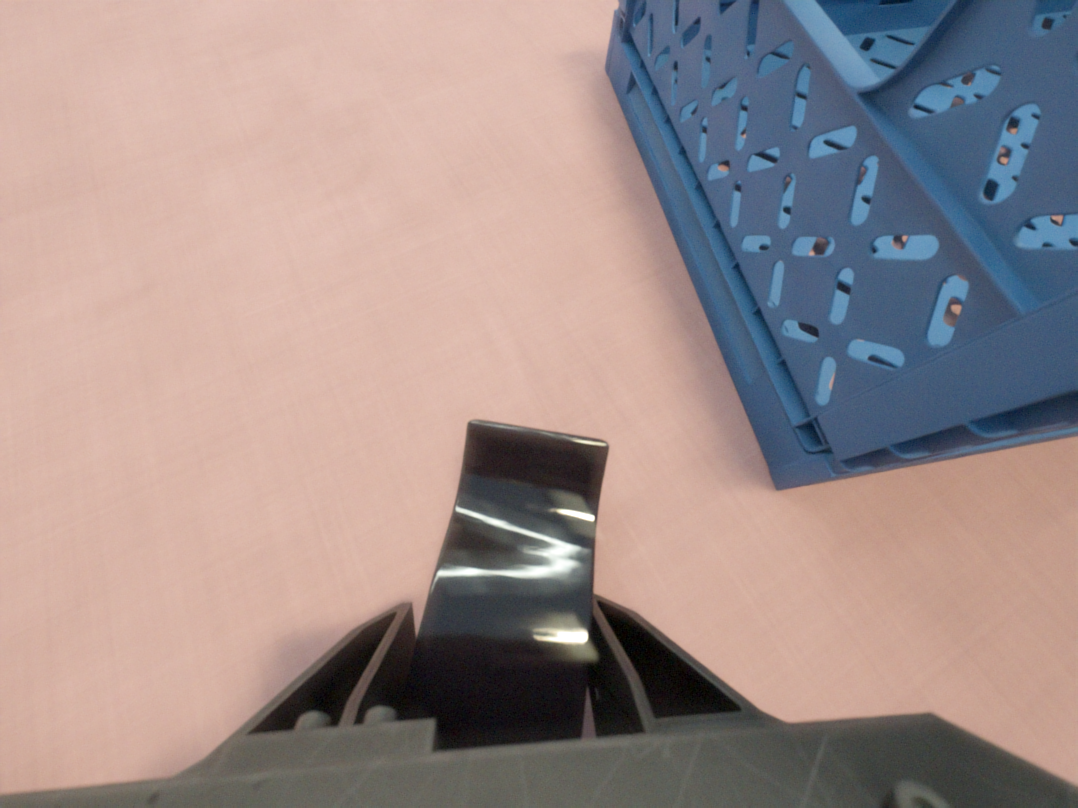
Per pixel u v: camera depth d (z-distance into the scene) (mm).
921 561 132
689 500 138
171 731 113
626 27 199
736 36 129
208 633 122
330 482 139
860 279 100
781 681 119
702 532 134
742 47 128
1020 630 125
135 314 165
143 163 198
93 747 111
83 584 126
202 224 183
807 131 109
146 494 137
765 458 143
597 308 169
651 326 165
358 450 144
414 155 203
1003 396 73
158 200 189
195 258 176
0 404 149
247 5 252
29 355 157
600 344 162
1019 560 132
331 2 254
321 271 174
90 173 195
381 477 140
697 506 138
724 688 78
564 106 219
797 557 132
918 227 86
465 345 161
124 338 160
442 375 156
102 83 220
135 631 122
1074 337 63
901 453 95
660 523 135
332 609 124
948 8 73
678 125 170
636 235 184
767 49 118
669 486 140
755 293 139
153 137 205
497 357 159
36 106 212
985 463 145
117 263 174
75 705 115
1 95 215
